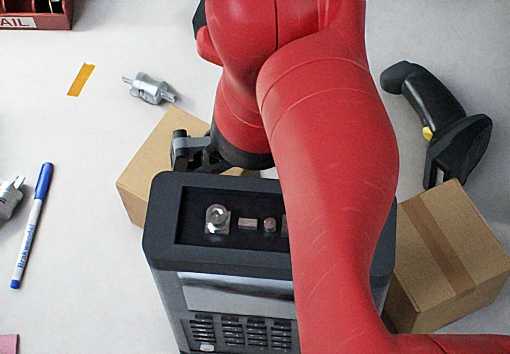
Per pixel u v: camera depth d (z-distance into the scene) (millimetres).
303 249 481
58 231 1052
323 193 489
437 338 425
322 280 454
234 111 740
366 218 483
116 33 1160
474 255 918
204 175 752
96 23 1167
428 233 928
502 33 1146
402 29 1152
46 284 1027
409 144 1087
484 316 1000
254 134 756
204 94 1121
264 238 739
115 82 1131
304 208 494
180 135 849
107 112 1114
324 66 552
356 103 533
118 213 1059
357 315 424
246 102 712
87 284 1025
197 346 952
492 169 1071
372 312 426
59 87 1130
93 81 1132
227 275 743
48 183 1077
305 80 547
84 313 1012
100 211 1061
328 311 441
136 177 963
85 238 1048
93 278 1028
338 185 489
